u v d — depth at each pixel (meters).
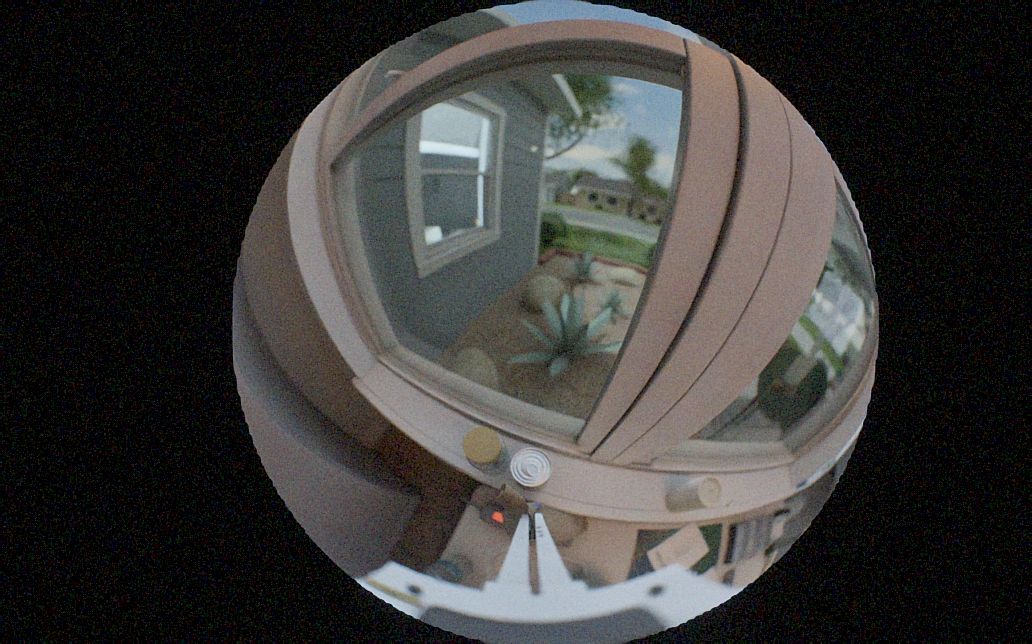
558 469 0.342
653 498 0.281
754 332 0.114
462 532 0.262
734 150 0.056
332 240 0.227
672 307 0.138
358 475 0.320
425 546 0.452
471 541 0.249
